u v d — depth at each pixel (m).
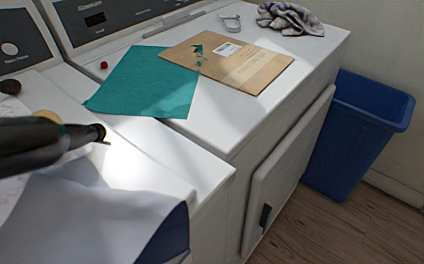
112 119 0.488
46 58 0.613
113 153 0.399
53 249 0.274
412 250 1.212
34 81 0.544
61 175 0.351
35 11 0.577
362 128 1.044
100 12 0.688
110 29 0.721
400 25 1.002
